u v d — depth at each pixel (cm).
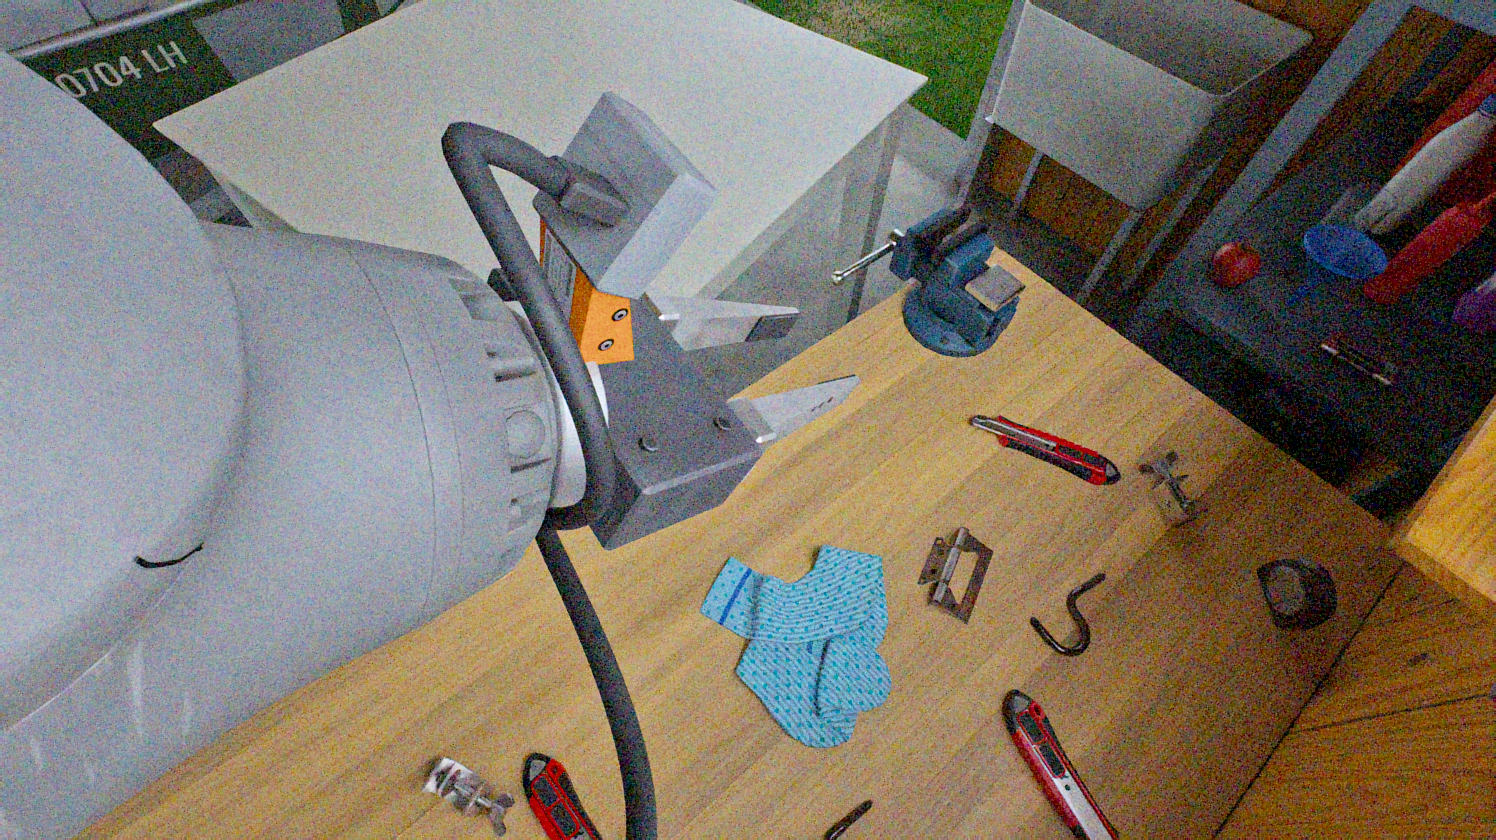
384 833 62.3
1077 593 76.3
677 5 153.0
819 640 72.0
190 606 9.9
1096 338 99.3
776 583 73.5
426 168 117.6
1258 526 82.7
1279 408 135.0
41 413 6.8
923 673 71.7
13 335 6.8
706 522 80.9
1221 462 87.8
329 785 64.3
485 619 73.6
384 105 127.8
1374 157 130.4
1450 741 50.0
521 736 67.2
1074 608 75.3
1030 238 243.9
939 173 263.9
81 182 8.1
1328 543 81.7
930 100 290.9
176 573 8.8
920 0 341.5
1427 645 62.7
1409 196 110.9
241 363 9.1
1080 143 170.4
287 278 12.8
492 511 15.1
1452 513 43.1
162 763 11.0
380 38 141.4
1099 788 66.1
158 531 7.7
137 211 8.6
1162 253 218.9
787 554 78.9
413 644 71.9
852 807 64.6
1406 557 42.9
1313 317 105.7
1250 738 69.0
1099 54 154.8
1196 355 149.9
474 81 133.3
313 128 123.1
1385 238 116.9
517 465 16.1
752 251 120.2
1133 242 224.9
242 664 11.4
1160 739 68.7
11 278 7.0
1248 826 61.3
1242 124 170.3
